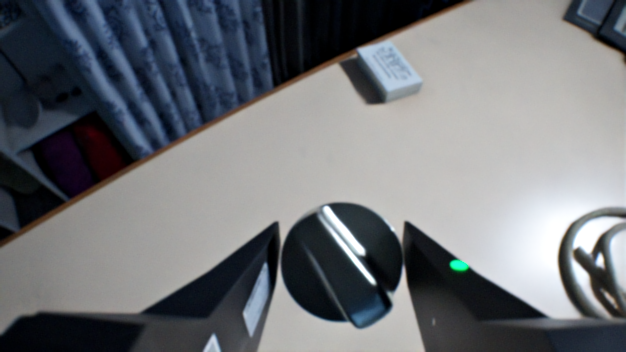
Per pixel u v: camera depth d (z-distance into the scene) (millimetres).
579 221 423
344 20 1724
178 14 1024
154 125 1307
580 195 454
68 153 1221
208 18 1103
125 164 1482
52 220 441
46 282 400
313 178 470
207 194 459
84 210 448
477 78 560
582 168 475
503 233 429
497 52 593
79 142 1266
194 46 1124
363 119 516
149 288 399
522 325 54
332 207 123
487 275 404
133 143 1292
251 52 1407
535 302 386
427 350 97
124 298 393
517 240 424
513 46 602
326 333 377
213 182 468
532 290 393
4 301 387
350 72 563
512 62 581
